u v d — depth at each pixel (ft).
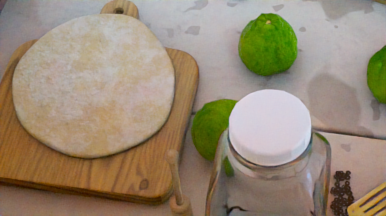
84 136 2.414
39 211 2.352
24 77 2.593
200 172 2.391
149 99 2.485
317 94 2.541
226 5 2.837
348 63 2.613
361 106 2.494
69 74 2.582
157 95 2.491
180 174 2.393
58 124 2.456
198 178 2.378
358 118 2.466
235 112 1.586
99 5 2.897
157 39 2.648
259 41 2.466
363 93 2.527
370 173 2.333
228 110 2.281
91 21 2.730
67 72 2.589
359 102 2.505
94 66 2.595
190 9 2.840
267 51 2.471
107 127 2.429
